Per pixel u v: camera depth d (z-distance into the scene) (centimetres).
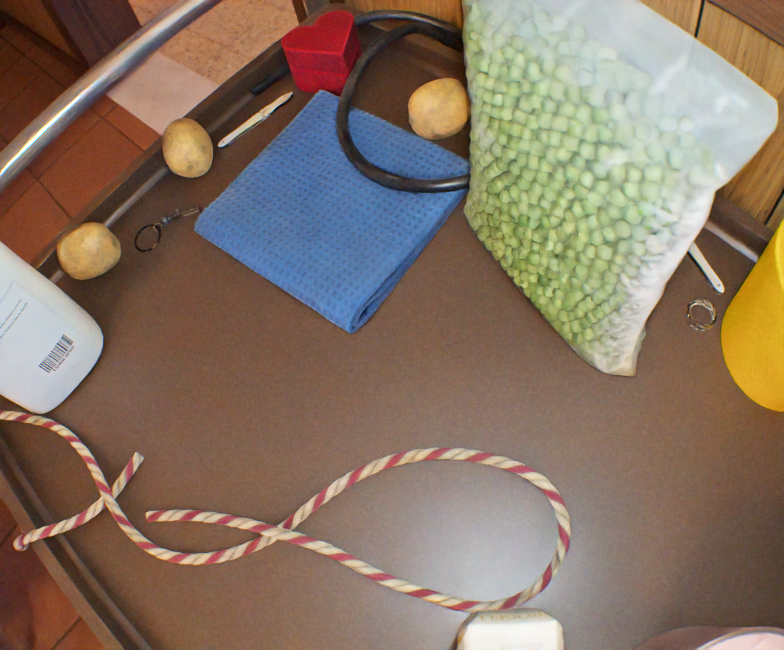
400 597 32.3
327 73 47.9
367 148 45.4
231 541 35.0
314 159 45.8
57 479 38.3
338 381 38.7
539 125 25.3
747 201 42.6
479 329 38.9
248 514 35.6
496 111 28.2
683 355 36.0
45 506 37.4
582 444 34.6
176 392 40.0
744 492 31.4
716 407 34.1
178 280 44.0
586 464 34.1
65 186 169.0
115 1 165.5
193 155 45.0
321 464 36.4
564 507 32.6
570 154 24.8
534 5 22.4
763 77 32.6
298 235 42.5
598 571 31.2
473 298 39.9
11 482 36.8
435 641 30.9
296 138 46.7
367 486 35.5
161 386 40.3
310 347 40.0
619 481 33.3
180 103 175.8
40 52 212.2
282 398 38.7
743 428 33.2
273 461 36.9
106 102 184.0
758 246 37.2
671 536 31.3
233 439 37.9
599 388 36.0
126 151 170.7
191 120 46.0
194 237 45.5
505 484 34.3
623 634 29.2
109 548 35.6
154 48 42.7
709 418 33.9
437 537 33.5
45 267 44.9
